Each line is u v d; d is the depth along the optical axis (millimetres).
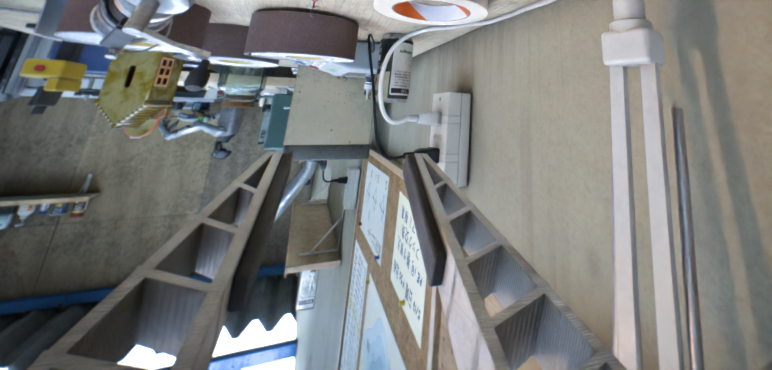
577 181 290
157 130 3188
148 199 3049
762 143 179
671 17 237
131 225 2964
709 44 212
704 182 201
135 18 266
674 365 145
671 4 239
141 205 3021
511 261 53
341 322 1082
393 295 628
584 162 287
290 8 432
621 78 200
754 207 178
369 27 520
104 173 2973
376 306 711
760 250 173
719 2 210
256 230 51
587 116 292
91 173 2939
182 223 3104
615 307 172
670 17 238
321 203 1974
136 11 269
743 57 194
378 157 908
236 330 2583
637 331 160
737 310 177
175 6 289
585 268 268
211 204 53
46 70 564
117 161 3025
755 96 185
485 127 449
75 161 2917
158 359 2272
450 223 59
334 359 1086
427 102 678
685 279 158
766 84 182
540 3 366
